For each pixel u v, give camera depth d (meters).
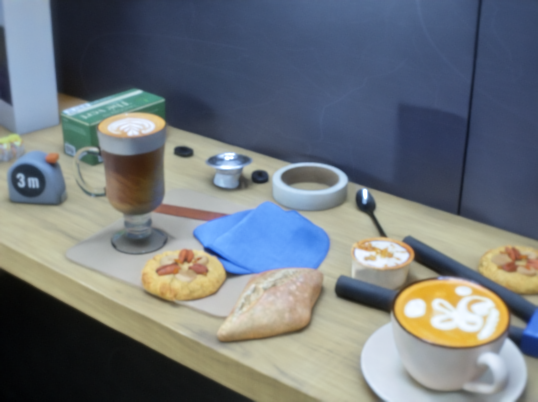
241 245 0.943
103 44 1.364
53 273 0.939
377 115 1.082
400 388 0.735
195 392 1.540
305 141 1.172
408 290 0.754
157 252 0.961
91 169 1.178
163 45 1.279
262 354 0.796
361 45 1.060
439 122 1.029
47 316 1.781
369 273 0.889
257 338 0.819
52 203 1.072
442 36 0.985
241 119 1.232
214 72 1.233
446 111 1.017
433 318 0.717
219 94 1.242
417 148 1.062
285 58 1.143
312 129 1.157
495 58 0.952
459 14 0.960
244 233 0.950
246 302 0.826
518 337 0.788
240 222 0.959
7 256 0.992
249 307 0.815
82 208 1.069
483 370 0.706
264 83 1.181
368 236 1.006
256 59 1.175
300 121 1.165
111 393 1.728
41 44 1.265
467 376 0.702
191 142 1.268
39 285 0.968
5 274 1.834
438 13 0.977
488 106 0.979
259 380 0.779
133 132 0.903
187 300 0.868
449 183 1.050
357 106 1.097
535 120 0.947
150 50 1.300
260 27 1.150
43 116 1.311
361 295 0.865
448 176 1.047
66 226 1.025
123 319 0.883
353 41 1.065
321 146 1.157
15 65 1.249
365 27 1.047
